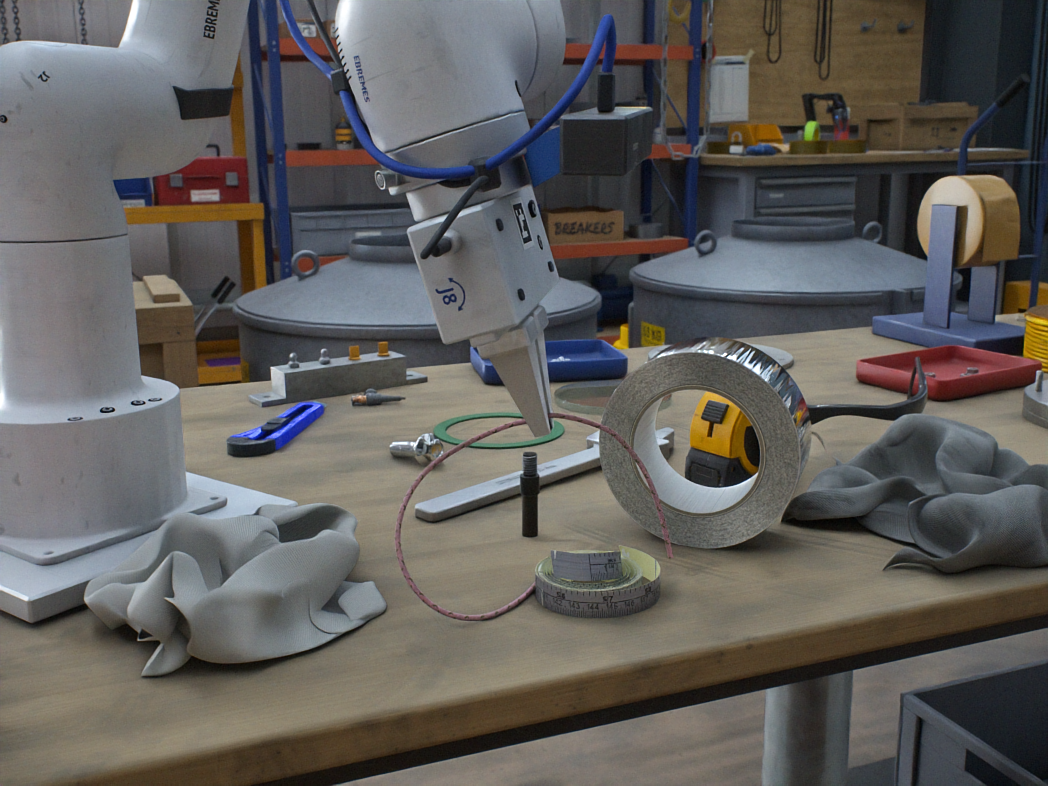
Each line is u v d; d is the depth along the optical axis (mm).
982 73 5465
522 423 595
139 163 686
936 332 1262
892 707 2027
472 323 526
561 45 578
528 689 518
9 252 627
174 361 2448
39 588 588
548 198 5282
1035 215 5289
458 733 509
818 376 1141
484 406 1033
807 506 709
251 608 532
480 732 513
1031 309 1194
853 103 5487
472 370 1187
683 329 3043
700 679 553
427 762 564
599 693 533
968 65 5543
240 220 4522
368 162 4271
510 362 568
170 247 4588
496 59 536
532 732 583
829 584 626
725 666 557
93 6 4411
